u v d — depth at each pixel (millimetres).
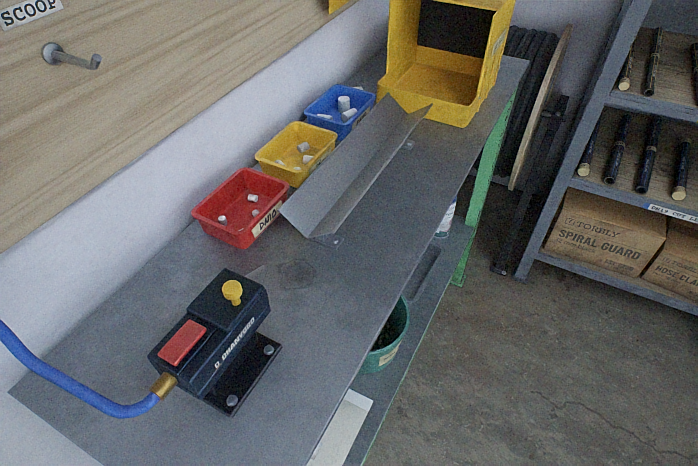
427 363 1447
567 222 1451
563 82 1639
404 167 790
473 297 1624
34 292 515
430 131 867
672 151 1399
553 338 1504
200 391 447
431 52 1027
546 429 1298
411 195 738
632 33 1003
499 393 1374
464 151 820
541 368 1429
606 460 1238
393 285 610
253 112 765
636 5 967
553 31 1546
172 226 683
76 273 557
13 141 421
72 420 489
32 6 396
